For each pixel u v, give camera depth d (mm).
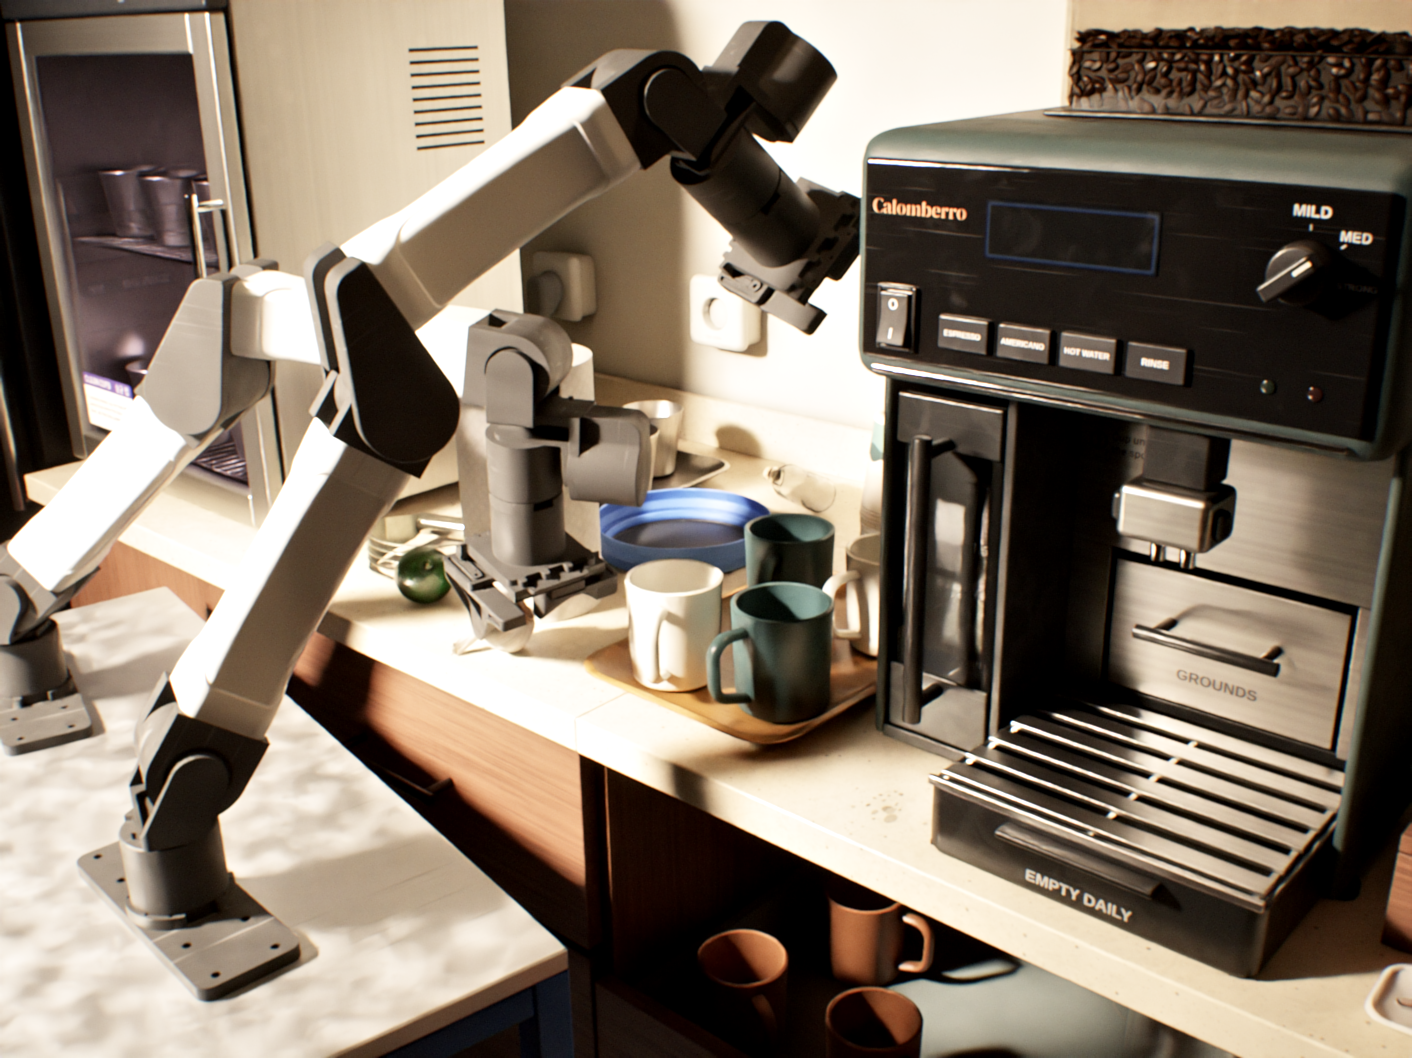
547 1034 902
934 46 1416
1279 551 880
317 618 892
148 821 869
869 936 1274
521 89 1834
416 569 1269
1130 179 748
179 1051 808
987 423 901
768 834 971
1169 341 757
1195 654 904
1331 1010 751
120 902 930
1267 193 702
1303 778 935
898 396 949
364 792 1077
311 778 1098
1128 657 973
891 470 963
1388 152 683
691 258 1713
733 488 1597
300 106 1344
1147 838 816
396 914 930
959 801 877
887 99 1469
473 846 1282
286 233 1362
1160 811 843
